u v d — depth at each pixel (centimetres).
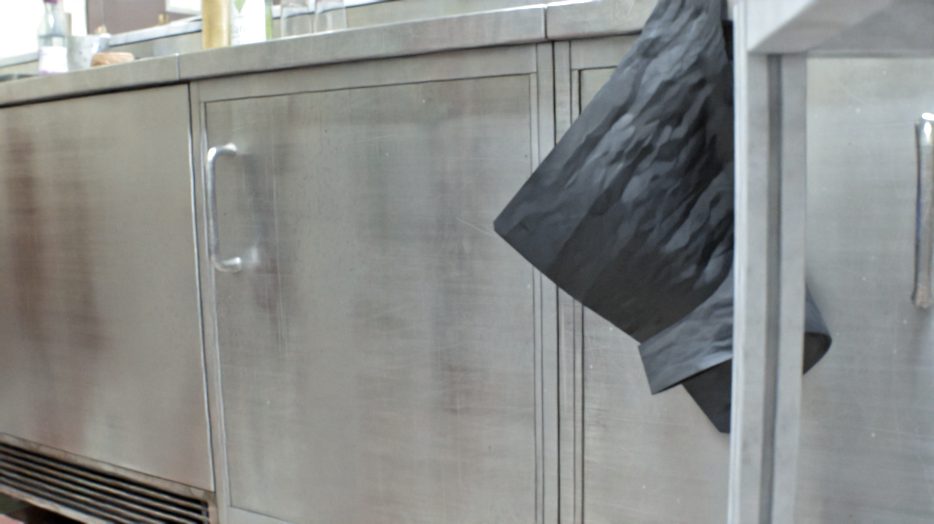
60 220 145.9
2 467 177.5
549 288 100.3
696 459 93.7
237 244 124.9
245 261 124.5
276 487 126.7
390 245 111.2
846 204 82.9
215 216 120.3
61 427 153.1
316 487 122.6
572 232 88.7
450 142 105.0
